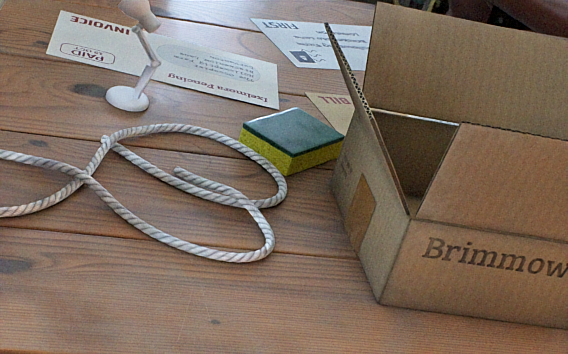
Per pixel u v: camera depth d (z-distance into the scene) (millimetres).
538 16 2693
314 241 1041
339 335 934
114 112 1139
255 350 889
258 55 1341
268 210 1064
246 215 1047
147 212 1008
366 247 1022
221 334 894
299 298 962
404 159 1131
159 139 1119
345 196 1087
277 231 1038
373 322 961
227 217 1035
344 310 964
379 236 1000
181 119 1164
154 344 863
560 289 1006
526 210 957
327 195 1115
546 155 925
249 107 1226
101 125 1112
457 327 988
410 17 1107
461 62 1122
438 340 965
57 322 855
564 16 2658
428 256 968
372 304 983
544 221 967
